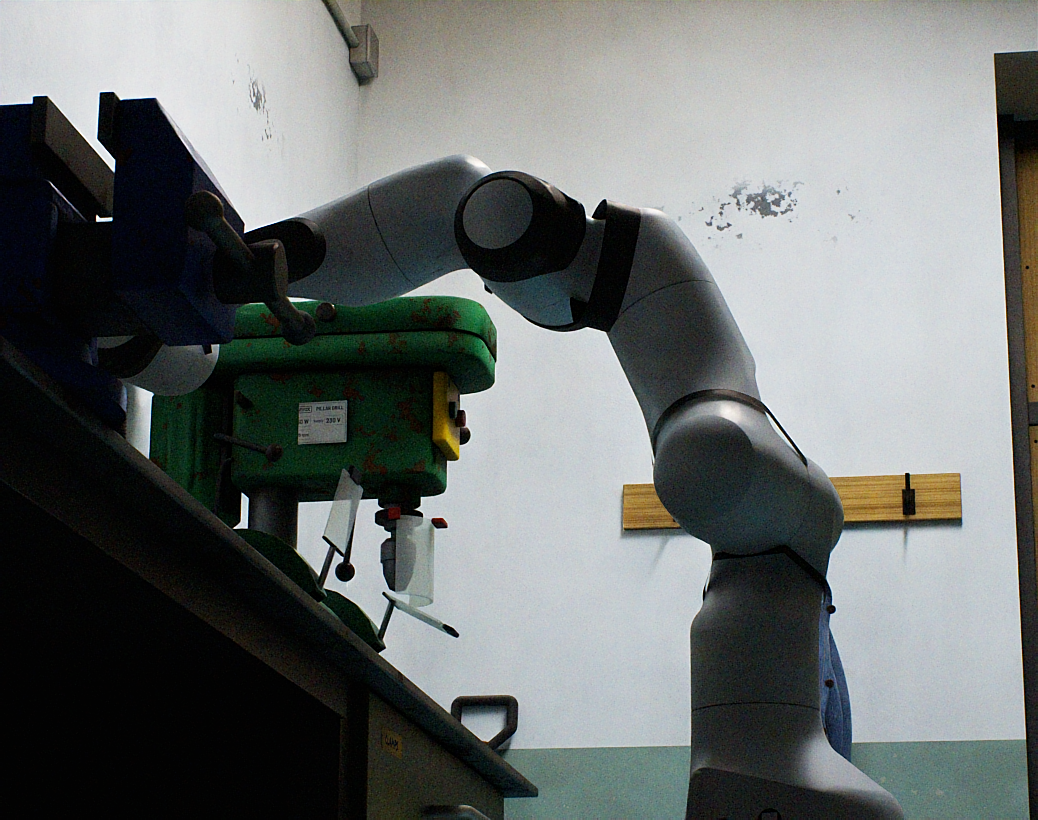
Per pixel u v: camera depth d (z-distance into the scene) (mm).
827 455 5068
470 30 5432
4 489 1625
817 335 5136
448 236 2438
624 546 5083
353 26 5364
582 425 5163
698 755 2195
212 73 4313
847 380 5102
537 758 4998
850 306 5142
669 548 5068
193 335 1520
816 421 5090
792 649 2198
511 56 5401
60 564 1835
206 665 2221
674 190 5265
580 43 5384
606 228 2340
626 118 5324
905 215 5174
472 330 3600
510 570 5106
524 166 5331
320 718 2248
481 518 5144
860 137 5233
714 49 5334
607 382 5178
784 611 2207
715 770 2162
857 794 2111
